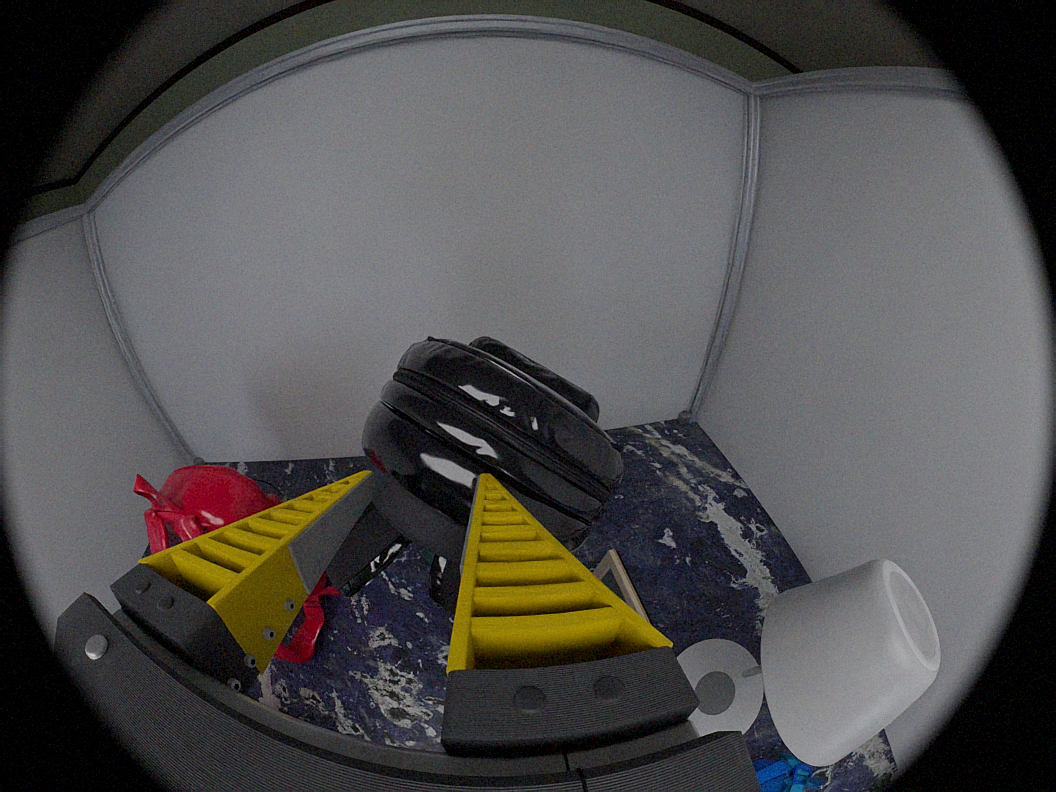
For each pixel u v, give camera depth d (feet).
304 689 0.829
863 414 0.975
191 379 1.587
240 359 1.633
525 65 1.001
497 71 1.008
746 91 0.996
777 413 1.648
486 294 1.762
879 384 0.865
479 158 1.299
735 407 2.085
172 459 1.710
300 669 0.918
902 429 0.724
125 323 1.094
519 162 1.342
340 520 0.292
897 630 0.179
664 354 2.226
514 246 1.620
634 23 1.952
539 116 1.195
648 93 1.124
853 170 0.683
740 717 0.666
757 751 0.487
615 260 1.747
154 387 1.494
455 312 1.794
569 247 1.666
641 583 1.461
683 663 0.997
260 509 1.008
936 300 0.465
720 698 0.788
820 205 0.990
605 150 1.340
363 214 1.352
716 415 2.331
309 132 0.991
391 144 1.163
